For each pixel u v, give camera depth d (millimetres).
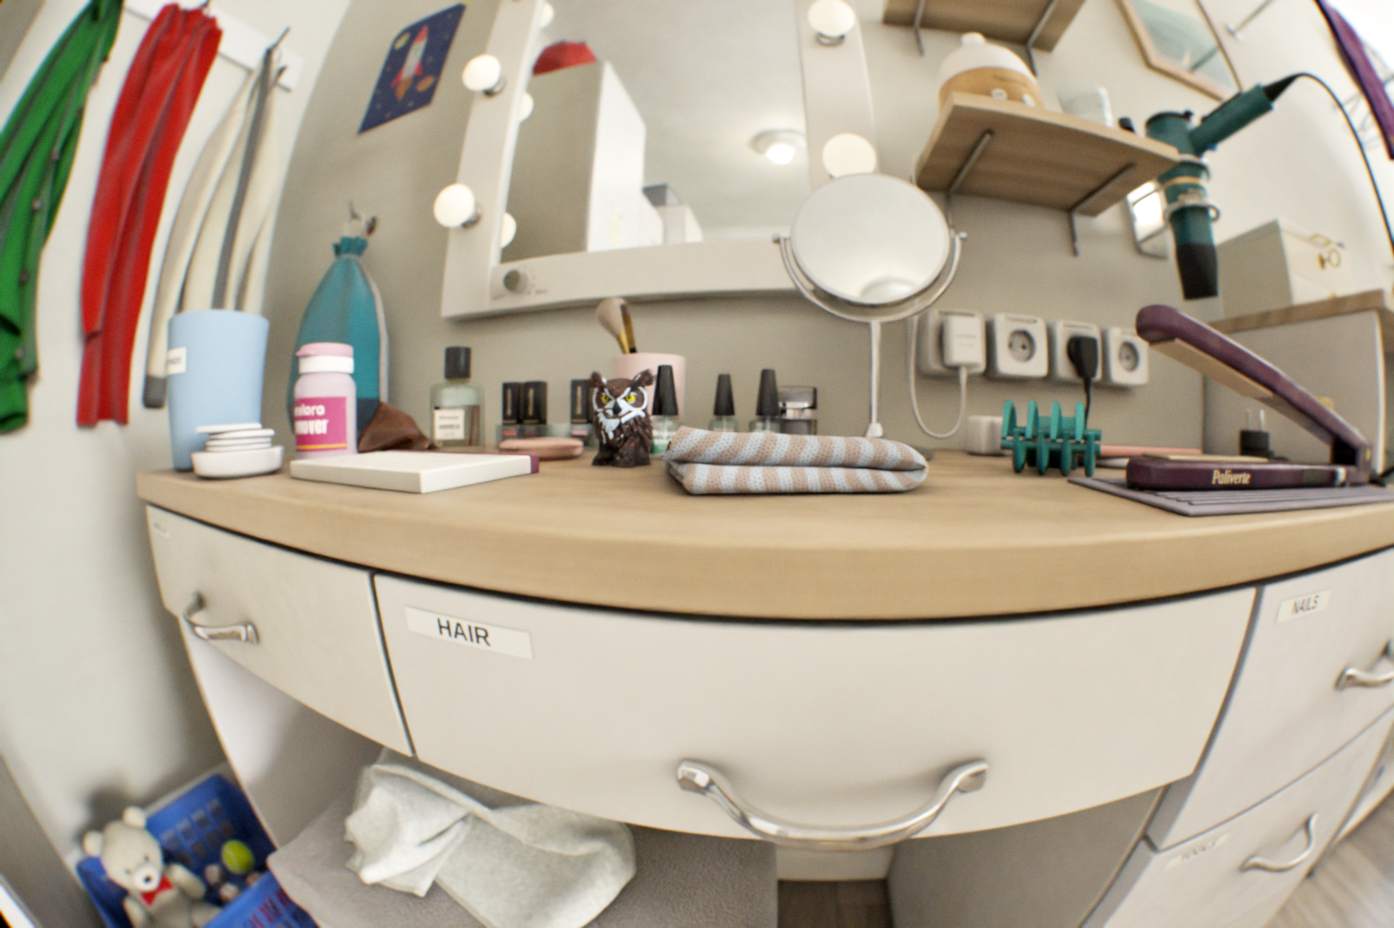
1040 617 134
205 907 197
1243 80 370
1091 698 130
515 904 220
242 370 281
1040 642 132
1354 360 190
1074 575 126
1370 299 150
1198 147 319
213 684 274
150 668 407
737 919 229
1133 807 158
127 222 322
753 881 265
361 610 172
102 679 285
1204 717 120
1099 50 449
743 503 199
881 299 394
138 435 442
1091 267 506
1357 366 187
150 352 432
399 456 285
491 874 244
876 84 528
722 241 545
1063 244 510
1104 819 179
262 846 417
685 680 150
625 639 152
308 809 348
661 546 144
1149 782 126
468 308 600
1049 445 295
